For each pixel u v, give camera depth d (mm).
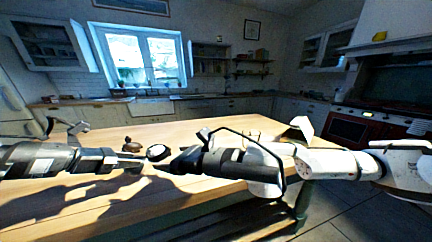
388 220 1054
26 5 1670
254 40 2826
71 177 458
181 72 2765
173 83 2816
